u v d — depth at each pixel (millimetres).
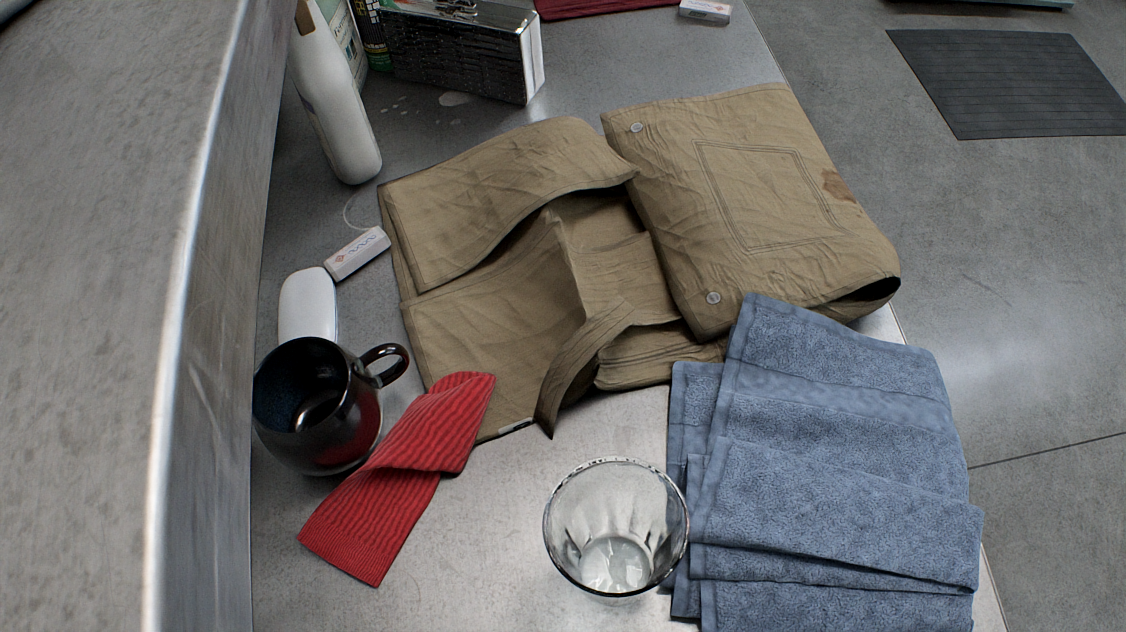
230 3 133
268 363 532
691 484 538
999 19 2263
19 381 95
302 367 578
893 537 511
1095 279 1776
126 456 90
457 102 758
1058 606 1422
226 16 131
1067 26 2282
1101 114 2064
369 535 556
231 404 115
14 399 94
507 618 536
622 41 801
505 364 616
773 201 640
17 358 97
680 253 626
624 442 593
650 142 647
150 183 111
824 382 598
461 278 655
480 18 672
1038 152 1971
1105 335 1703
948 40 2179
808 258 608
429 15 678
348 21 695
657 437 595
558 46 797
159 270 103
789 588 516
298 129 748
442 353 619
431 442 559
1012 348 1680
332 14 652
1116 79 2163
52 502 87
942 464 572
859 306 606
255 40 141
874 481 541
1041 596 1432
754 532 512
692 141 644
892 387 596
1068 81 2127
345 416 516
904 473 566
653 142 646
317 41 568
